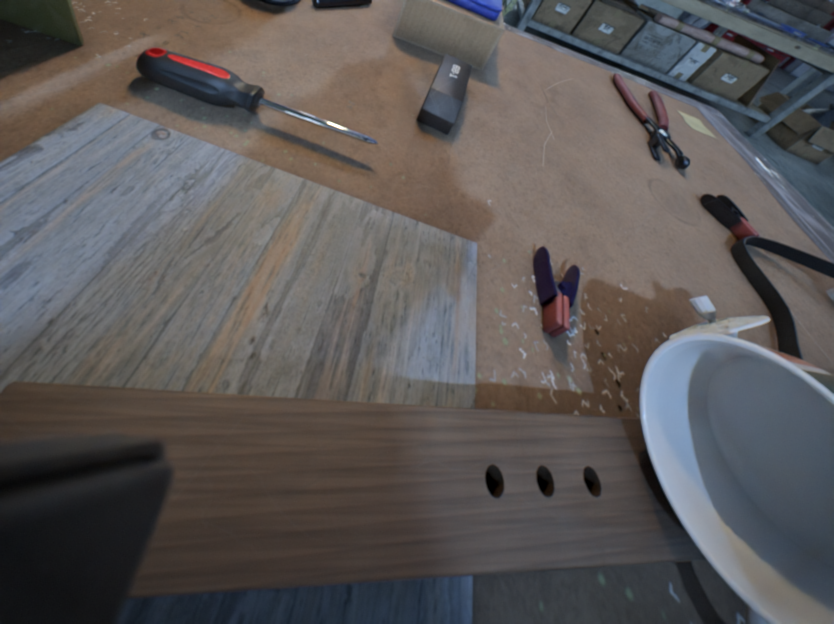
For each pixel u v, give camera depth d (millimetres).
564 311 204
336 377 156
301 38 369
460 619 117
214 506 106
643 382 160
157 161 206
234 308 163
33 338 134
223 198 202
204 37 316
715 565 123
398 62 397
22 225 161
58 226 165
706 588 145
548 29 2615
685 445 164
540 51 581
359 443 128
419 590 119
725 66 2564
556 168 339
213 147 226
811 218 436
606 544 131
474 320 195
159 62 242
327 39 385
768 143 2841
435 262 215
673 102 603
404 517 118
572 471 145
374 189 247
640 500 146
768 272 323
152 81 256
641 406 157
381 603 114
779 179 497
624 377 202
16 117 202
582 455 150
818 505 156
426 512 121
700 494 149
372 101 325
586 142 397
